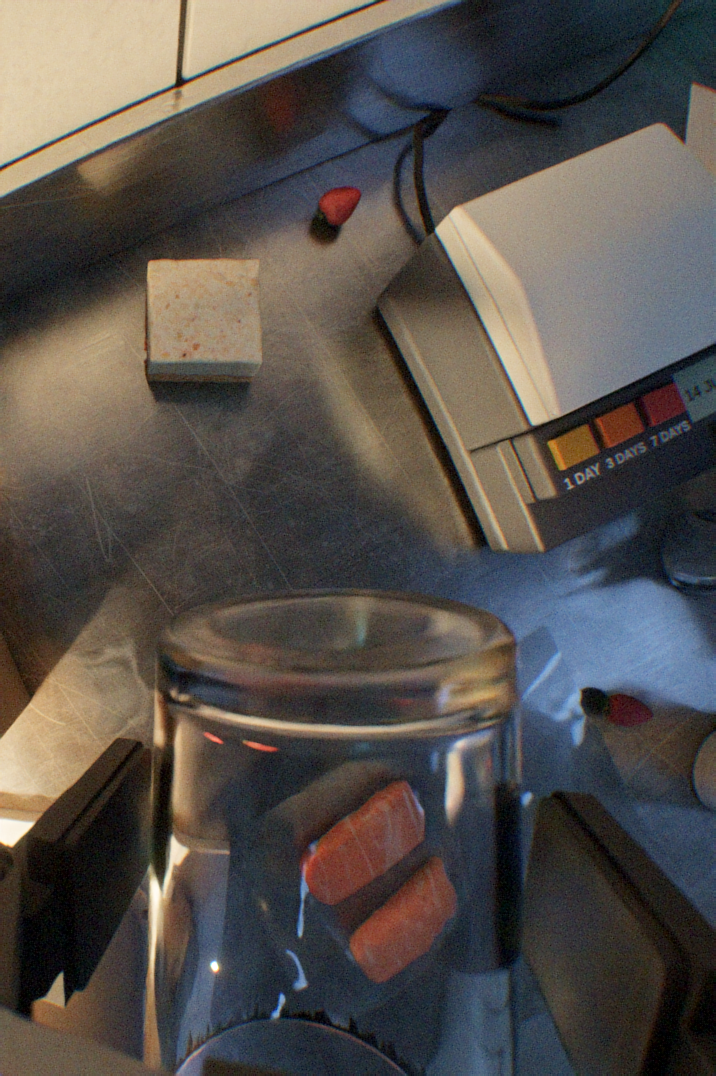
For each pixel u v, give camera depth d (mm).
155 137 260
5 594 368
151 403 356
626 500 279
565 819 70
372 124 317
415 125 320
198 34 229
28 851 74
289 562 353
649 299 224
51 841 72
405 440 344
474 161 332
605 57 321
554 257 223
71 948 75
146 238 353
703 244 218
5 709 312
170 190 310
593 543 335
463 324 267
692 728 332
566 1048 61
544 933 72
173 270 317
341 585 350
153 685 363
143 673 363
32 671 369
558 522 283
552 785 342
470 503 341
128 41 219
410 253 339
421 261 274
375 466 346
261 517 353
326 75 259
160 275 318
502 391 262
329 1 235
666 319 226
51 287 359
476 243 234
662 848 337
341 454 348
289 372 348
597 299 224
